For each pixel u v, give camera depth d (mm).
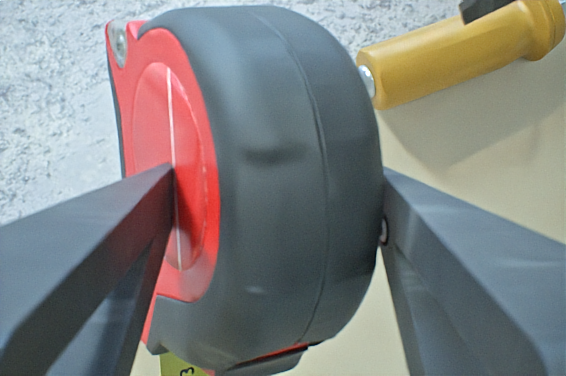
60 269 90
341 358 258
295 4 270
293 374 257
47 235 101
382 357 259
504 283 88
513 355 80
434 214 113
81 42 265
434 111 270
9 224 104
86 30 266
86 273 96
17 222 105
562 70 273
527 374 76
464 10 142
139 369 255
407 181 131
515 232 105
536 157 269
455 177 267
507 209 266
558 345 74
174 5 268
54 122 262
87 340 117
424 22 271
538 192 267
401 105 270
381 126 268
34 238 99
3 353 73
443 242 102
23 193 258
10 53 264
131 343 122
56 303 86
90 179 260
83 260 94
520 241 102
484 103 271
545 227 266
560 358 72
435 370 114
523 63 273
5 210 258
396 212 128
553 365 72
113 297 122
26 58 264
